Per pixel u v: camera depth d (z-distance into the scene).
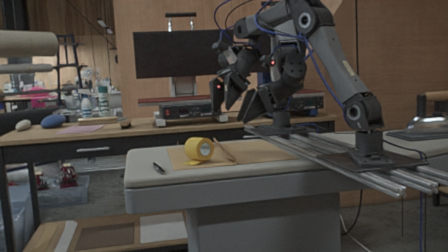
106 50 14.628
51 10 14.132
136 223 2.998
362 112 1.009
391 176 0.956
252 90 1.276
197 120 2.861
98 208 3.906
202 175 1.109
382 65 3.510
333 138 1.395
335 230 1.276
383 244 2.845
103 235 2.799
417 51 3.558
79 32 14.386
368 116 1.014
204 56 2.797
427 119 1.448
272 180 1.148
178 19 4.584
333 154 1.123
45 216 3.755
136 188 1.085
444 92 1.463
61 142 2.430
